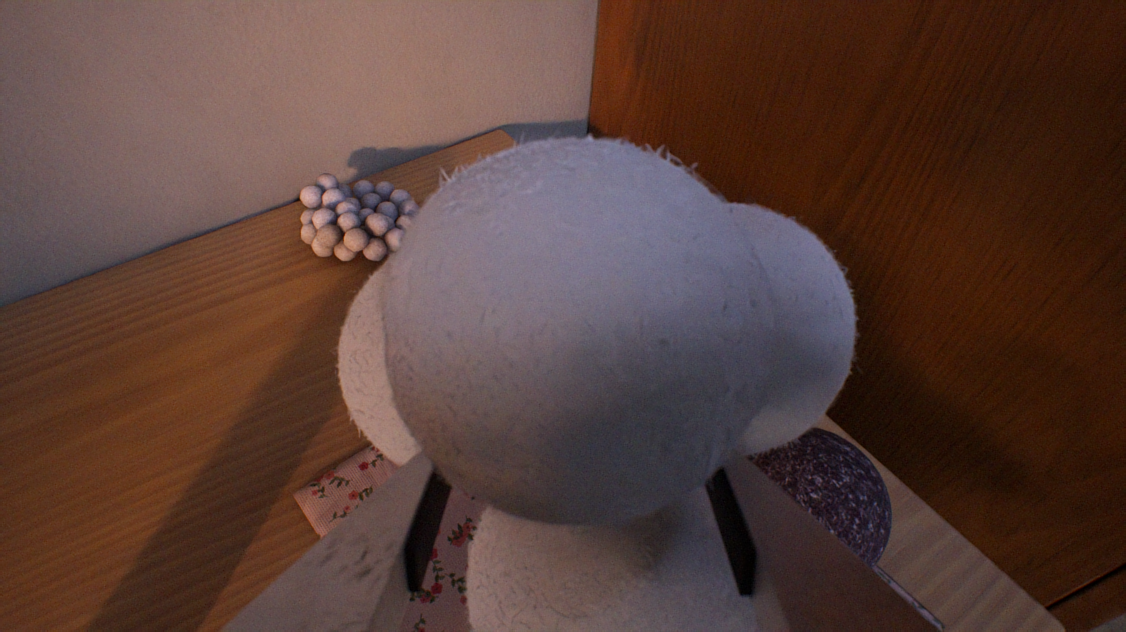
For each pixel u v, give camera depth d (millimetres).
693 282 93
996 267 354
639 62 516
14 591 291
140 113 383
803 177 433
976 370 389
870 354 449
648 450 94
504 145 527
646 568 128
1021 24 298
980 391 393
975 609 301
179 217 437
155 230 433
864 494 261
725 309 96
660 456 95
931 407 426
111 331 389
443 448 102
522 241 92
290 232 451
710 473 109
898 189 381
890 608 92
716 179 501
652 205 96
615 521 107
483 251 94
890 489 339
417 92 484
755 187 472
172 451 339
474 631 147
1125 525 355
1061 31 287
